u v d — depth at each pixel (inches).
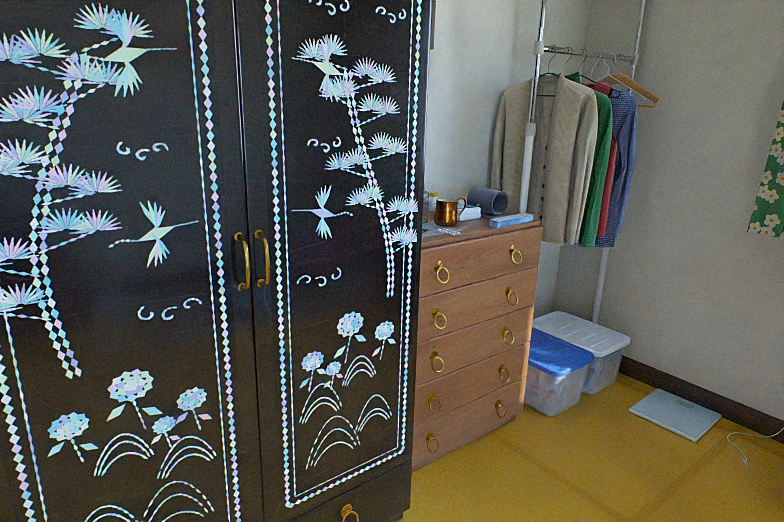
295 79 46.16
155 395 45.41
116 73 37.77
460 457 86.15
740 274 93.49
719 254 95.62
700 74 93.38
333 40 47.48
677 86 96.63
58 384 40.49
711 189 94.92
